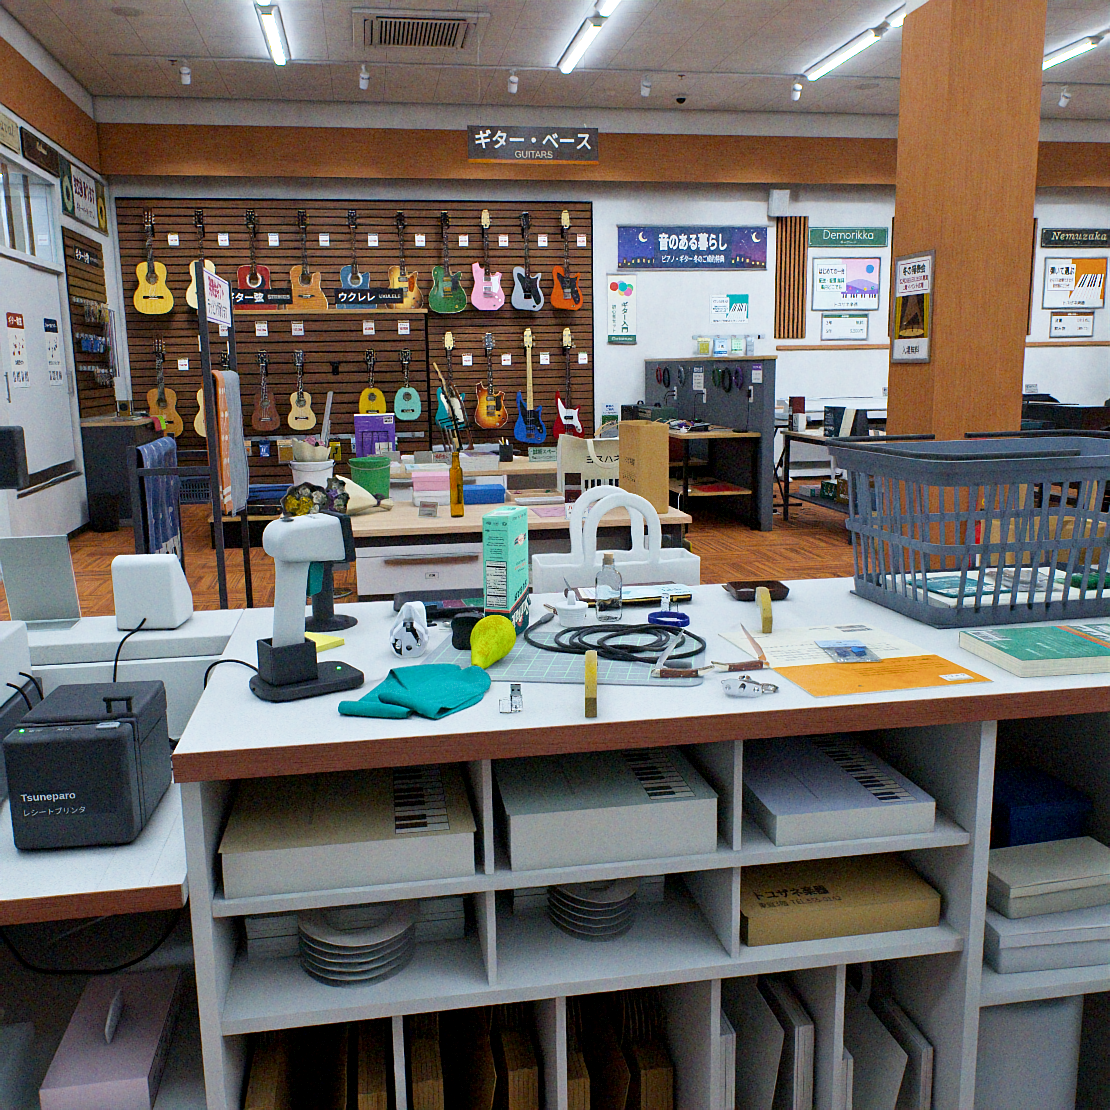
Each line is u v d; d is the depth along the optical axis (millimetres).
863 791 1322
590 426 11285
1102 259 11953
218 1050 1169
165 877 1117
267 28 7624
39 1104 1252
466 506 4306
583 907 1318
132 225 10188
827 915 1316
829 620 1582
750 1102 1450
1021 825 1614
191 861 1127
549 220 10838
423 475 4342
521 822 1204
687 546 4211
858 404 11410
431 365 10894
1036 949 1379
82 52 8334
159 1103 1251
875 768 1396
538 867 1217
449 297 10632
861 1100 1473
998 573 1512
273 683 1242
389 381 8054
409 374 8059
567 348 10927
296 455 4257
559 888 1343
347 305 10451
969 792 1293
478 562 5839
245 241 10385
